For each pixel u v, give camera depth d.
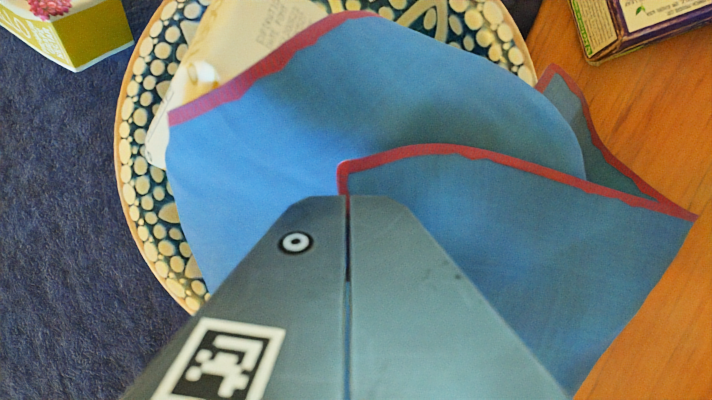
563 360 0.151
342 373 0.058
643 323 0.173
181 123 0.098
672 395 0.171
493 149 0.135
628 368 0.174
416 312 0.069
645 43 0.151
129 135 0.182
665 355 0.171
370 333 0.065
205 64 0.088
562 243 0.148
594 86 0.174
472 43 0.157
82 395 0.227
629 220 0.151
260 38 0.097
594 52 0.163
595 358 0.157
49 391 0.231
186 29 0.180
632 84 0.171
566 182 0.145
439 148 0.124
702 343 0.169
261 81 0.093
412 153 0.119
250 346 0.062
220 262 0.154
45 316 0.230
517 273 0.139
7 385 0.237
